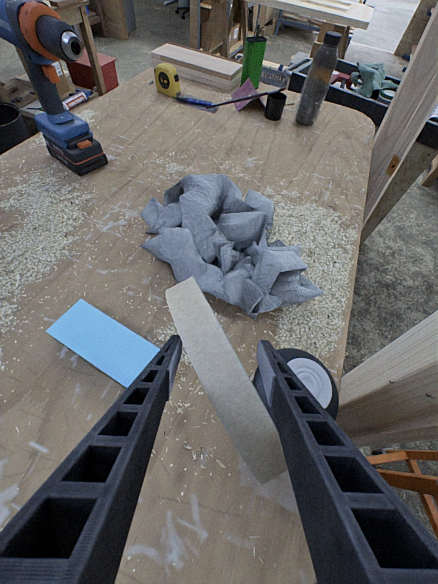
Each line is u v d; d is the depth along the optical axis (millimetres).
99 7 3181
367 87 1143
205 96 812
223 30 2343
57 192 511
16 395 316
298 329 402
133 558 252
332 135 759
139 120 694
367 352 1356
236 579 251
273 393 88
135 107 729
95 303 393
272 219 496
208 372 95
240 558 260
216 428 319
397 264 1723
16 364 335
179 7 4276
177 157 620
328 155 696
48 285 401
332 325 412
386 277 1651
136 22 3891
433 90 598
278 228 520
